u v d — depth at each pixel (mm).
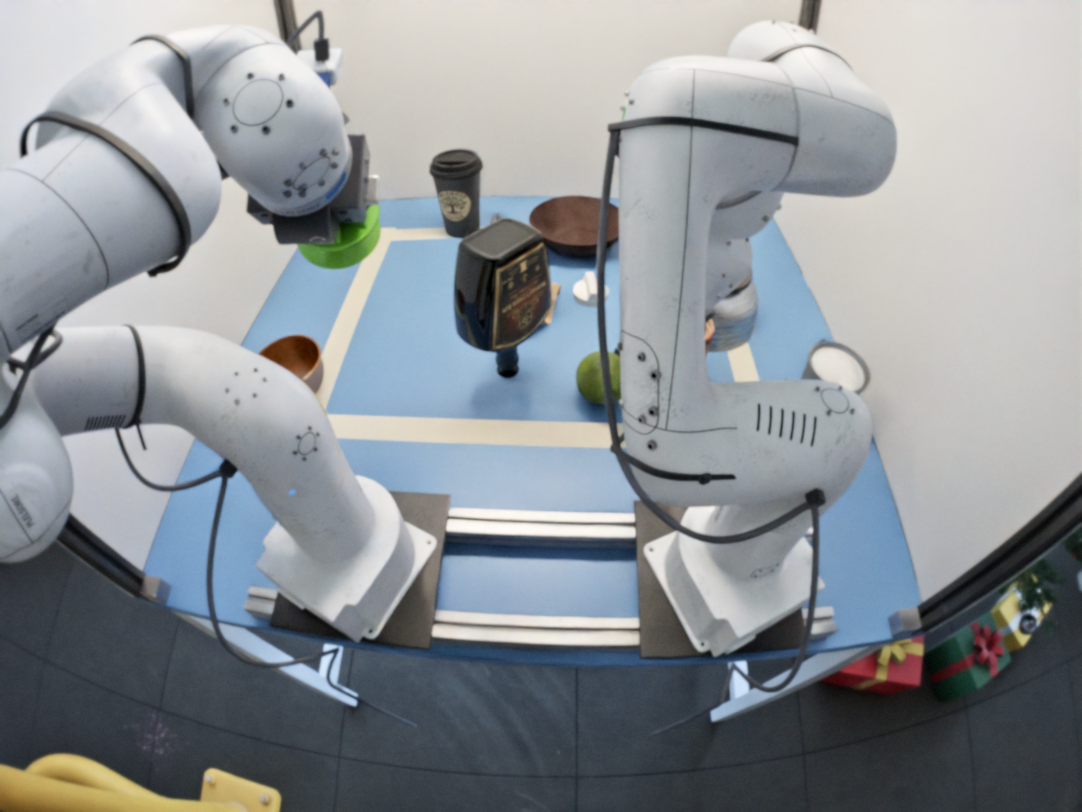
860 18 568
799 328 817
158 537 582
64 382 259
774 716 1154
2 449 144
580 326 817
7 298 129
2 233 120
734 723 1154
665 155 244
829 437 298
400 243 976
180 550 573
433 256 944
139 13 409
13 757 857
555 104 919
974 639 1045
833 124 235
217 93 223
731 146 242
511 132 969
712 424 294
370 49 827
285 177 256
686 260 258
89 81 154
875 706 1128
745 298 748
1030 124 306
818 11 683
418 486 641
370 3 754
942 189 480
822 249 827
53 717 1011
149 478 579
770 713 1161
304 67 239
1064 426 313
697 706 1193
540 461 663
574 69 861
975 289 444
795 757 1074
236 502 622
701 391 287
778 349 785
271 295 891
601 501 626
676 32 786
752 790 1032
